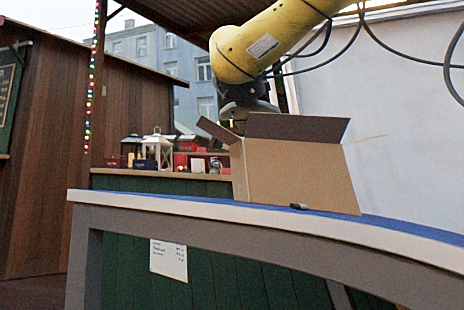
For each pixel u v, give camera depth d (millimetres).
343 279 517
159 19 3685
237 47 851
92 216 784
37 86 3830
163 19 3745
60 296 2824
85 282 742
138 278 2121
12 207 3293
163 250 2084
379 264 503
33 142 3621
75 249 781
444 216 1441
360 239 509
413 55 1628
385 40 1714
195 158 2558
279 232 571
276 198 895
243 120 1047
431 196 1467
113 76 4624
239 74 852
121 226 734
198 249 1973
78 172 3871
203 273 1921
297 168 917
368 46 1739
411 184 1495
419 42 1635
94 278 758
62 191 3685
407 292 487
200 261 1948
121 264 2212
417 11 1639
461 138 1469
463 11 1598
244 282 1801
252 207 598
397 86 1628
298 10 803
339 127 896
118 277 2196
